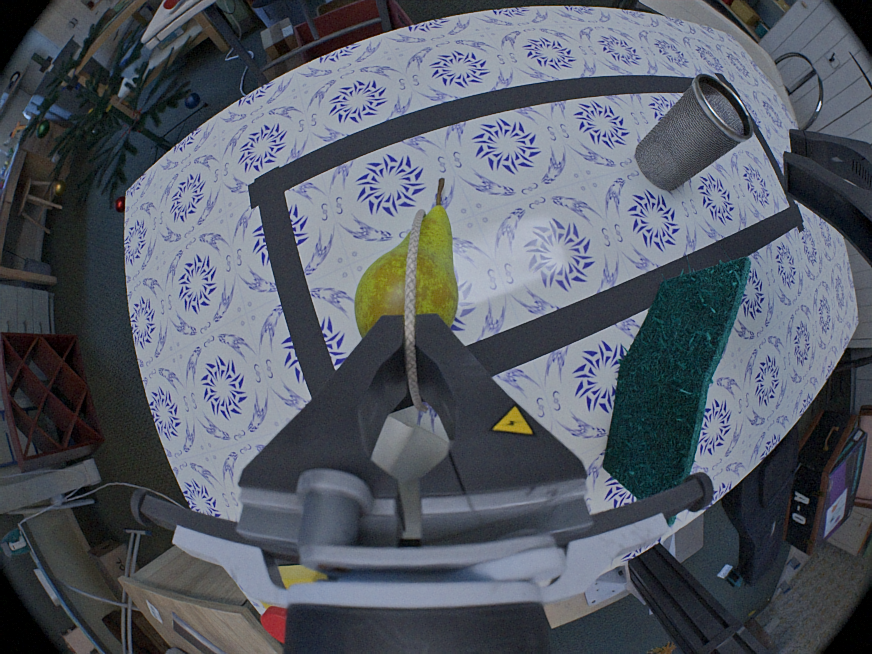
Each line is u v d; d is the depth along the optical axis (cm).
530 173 21.6
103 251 101.2
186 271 22.4
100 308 99.7
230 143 22.8
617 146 21.4
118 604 47.2
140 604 24.0
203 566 38.0
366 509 6.3
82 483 73.5
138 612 68.1
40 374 80.1
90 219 103.4
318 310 21.7
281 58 60.8
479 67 22.2
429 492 6.9
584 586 5.2
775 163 20.6
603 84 21.7
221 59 103.1
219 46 97.5
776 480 65.4
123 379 97.3
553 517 6.4
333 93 22.6
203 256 22.4
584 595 42.2
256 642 23.2
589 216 21.3
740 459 19.7
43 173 81.5
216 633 23.4
